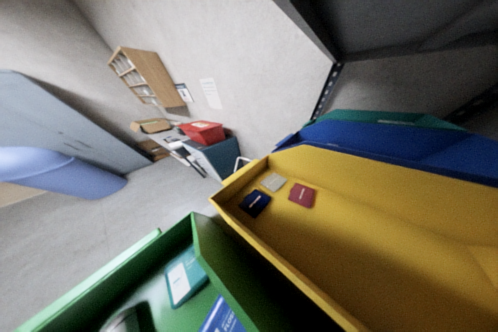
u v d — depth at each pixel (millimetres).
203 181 1681
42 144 1180
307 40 412
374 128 258
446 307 98
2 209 1354
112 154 1629
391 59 342
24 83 979
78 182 1238
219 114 1083
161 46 864
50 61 1179
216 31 565
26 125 1072
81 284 84
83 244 1013
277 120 746
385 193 147
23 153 968
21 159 947
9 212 1316
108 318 98
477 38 243
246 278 70
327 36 229
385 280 112
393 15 172
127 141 1955
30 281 819
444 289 106
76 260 916
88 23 1232
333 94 482
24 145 1111
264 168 275
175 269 113
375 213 172
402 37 251
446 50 270
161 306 102
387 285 109
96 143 1461
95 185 1359
